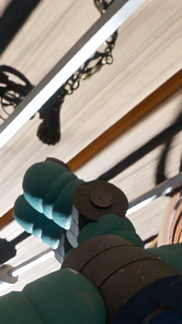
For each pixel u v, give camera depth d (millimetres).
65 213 69
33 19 103
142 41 112
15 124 121
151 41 112
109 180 182
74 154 161
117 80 125
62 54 114
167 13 104
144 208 210
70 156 162
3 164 164
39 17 103
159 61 119
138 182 185
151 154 165
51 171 69
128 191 192
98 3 98
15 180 176
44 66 118
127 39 111
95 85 127
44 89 108
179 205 157
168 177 183
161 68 122
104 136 160
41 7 100
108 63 116
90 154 166
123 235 64
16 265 281
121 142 156
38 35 108
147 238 250
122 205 68
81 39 96
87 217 65
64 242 84
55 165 71
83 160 169
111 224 64
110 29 92
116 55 116
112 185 70
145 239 251
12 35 107
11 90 124
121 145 158
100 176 178
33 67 118
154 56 117
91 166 170
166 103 138
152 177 182
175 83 133
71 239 75
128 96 132
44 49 112
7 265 266
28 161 163
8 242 241
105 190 69
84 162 169
